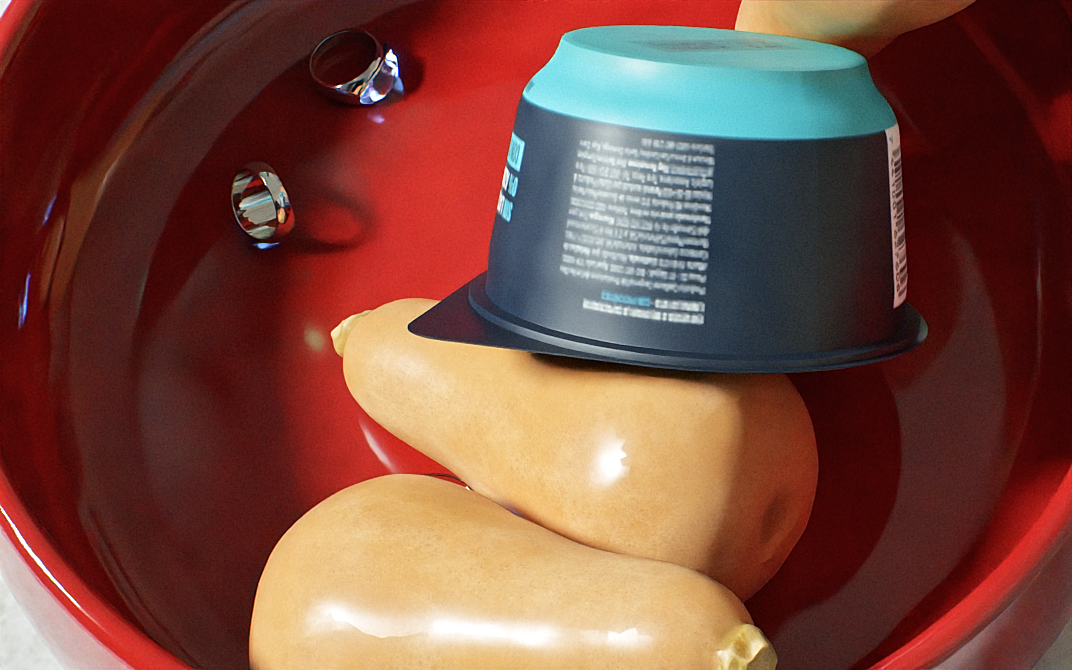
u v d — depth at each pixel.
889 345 0.483
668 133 0.459
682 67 0.463
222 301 0.554
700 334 0.463
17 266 0.536
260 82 0.582
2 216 0.527
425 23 0.591
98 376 0.543
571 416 0.478
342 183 0.569
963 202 0.568
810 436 0.495
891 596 0.521
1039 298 0.553
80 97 0.552
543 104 0.477
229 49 0.580
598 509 0.470
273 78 0.583
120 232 0.560
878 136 0.479
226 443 0.537
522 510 0.488
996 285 0.558
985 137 0.572
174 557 0.524
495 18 0.592
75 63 0.543
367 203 0.567
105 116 0.561
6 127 0.516
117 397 0.542
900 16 0.486
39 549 0.447
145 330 0.550
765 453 0.479
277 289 0.556
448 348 0.509
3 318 0.528
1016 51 0.561
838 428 0.540
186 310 0.553
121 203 0.562
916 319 0.508
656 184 0.460
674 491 0.467
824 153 0.466
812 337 0.471
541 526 0.483
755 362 0.463
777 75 0.465
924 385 0.546
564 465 0.475
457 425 0.502
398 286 0.556
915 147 0.576
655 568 0.434
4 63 0.500
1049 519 0.452
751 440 0.476
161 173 0.568
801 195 0.464
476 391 0.499
